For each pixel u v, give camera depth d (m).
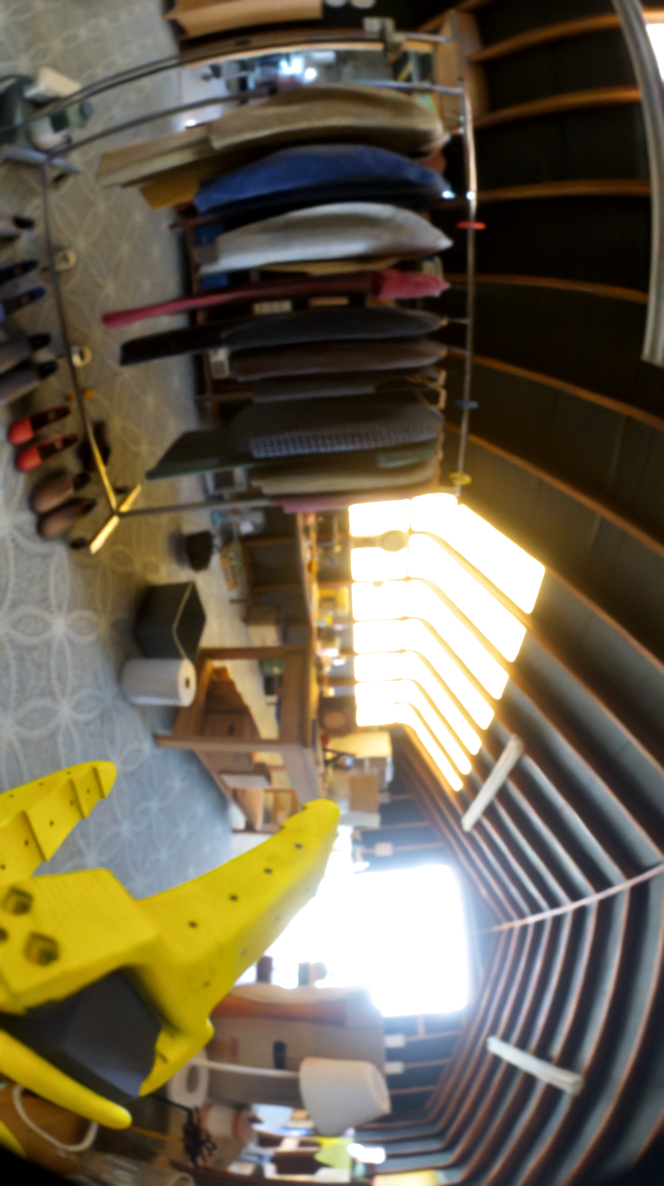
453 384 3.172
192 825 2.226
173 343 1.031
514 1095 1.159
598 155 1.125
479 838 4.676
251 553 4.352
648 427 1.714
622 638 2.248
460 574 3.979
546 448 2.490
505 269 2.173
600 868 2.619
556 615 2.829
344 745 6.245
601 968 1.836
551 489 2.559
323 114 0.578
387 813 6.819
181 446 1.409
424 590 4.674
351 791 2.786
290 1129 1.425
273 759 5.010
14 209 0.740
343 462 1.335
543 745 3.278
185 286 2.490
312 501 1.318
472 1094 1.627
